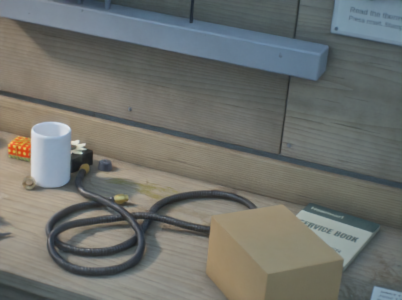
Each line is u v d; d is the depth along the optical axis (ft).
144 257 6.192
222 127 7.160
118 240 6.368
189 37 6.723
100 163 7.314
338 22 6.487
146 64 7.213
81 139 7.596
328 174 6.902
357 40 6.524
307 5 6.570
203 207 6.906
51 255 6.013
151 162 7.423
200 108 7.173
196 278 6.007
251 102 6.995
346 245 6.461
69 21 7.047
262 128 7.036
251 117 7.038
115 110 7.464
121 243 6.227
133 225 6.363
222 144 7.287
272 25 6.719
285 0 6.617
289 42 6.593
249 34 6.691
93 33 7.006
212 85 7.066
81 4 7.049
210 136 7.226
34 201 6.781
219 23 6.867
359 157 6.826
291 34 6.689
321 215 6.839
